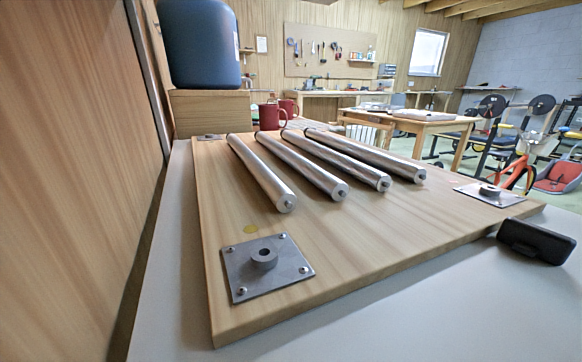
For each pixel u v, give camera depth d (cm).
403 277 18.6
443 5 419.1
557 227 25.8
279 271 16.8
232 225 22.5
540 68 460.1
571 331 14.6
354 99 409.8
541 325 15.0
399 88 502.2
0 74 9.9
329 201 27.6
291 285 15.8
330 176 28.7
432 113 194.1
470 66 570.1
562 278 18.8
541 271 19.5
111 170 20.0
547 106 253.2
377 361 12.9
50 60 13.9
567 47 423.5
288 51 371.9
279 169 37.9
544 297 17.0
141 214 26.3
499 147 248.9
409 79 504.2
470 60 561.8
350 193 29.7
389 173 36.9
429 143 433.5
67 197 13.0
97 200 16.5
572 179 242.7
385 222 23.4
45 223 10.9
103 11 26.5
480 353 13.3
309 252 19.0
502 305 16.3
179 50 65.6
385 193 29.9
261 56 360.2
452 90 576.5
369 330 14.5
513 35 488.5
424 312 15.7
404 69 487.8
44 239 10.6
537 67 463.8
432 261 20.4
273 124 87.0
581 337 14.3
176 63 67.7
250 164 34.1
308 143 46.5
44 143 11.9
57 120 13.4
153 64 63.6
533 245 20.7
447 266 19.8
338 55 401.8
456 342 13.9
